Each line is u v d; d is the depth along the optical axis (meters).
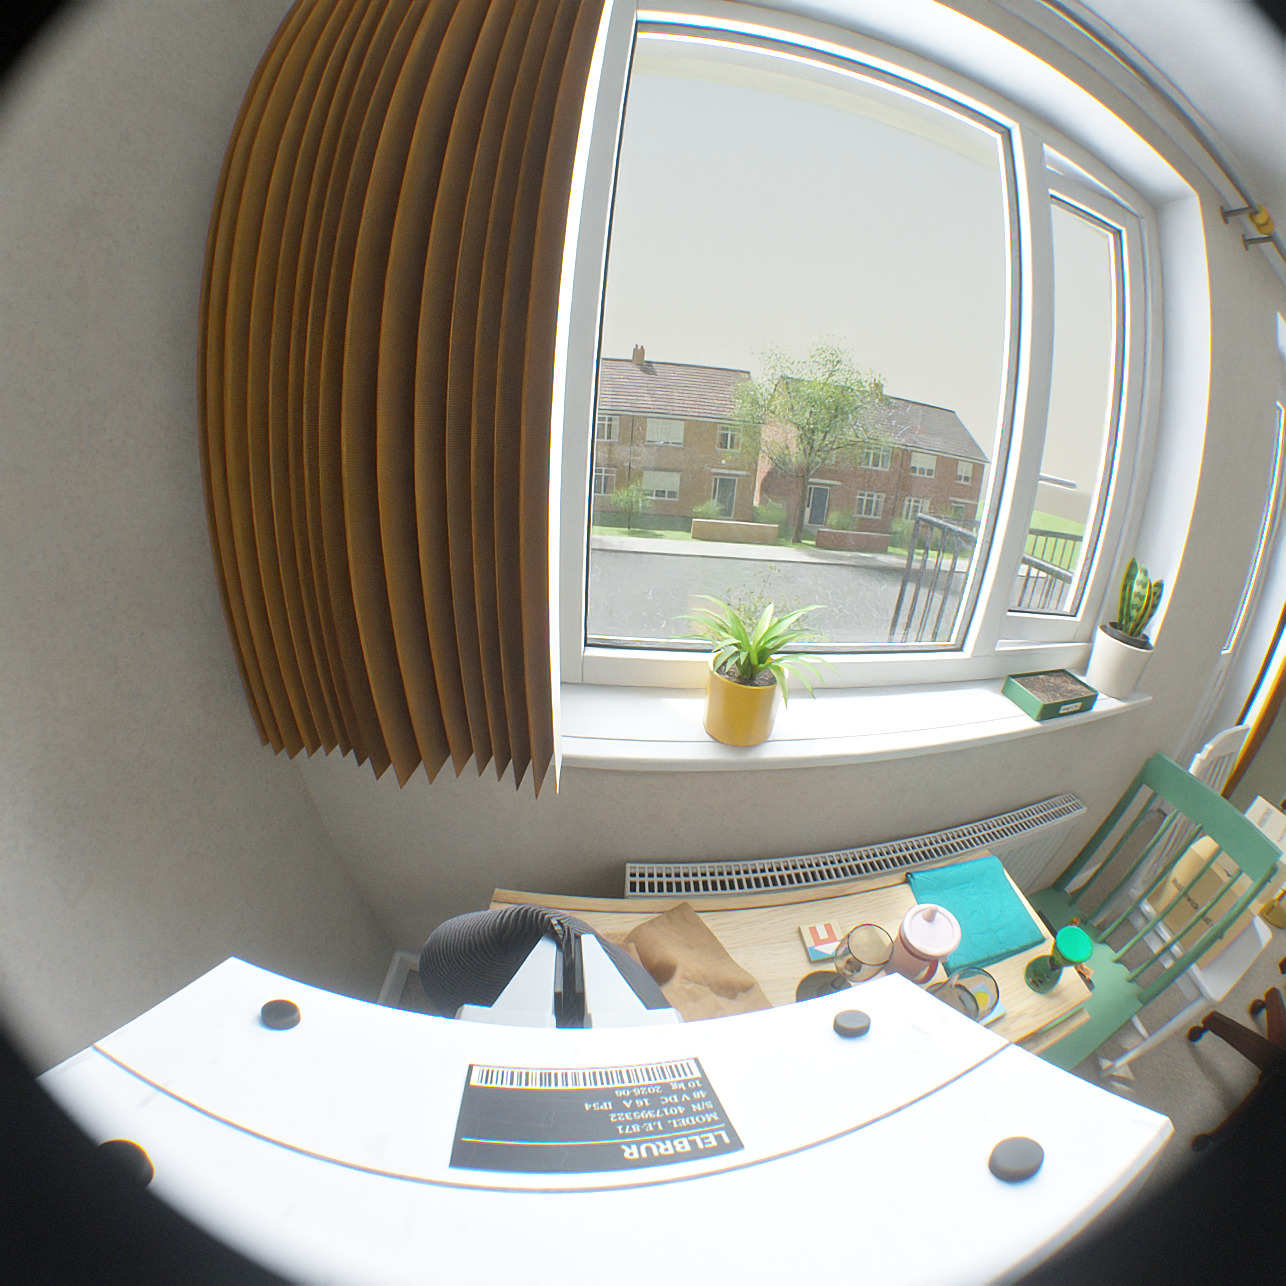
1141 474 0.638
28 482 0.145
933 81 0.418
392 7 0.195
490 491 0.384
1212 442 0.489
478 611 0.381
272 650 0.385
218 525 0.321
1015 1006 0.278
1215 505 0.532
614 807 0.606
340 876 0.627
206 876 0.315
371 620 0.365
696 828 0.629
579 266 0.516
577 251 0.509
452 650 0.423
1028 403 0.590
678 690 0.695
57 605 0.183
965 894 0.470
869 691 0.711
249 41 0.181
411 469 0.367
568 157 0.300
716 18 0.390
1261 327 0.403
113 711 0.241
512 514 0.389
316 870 0.559
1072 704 0.589
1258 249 0.335
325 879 0.578
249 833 0.422
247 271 0.271
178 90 0.142
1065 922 0.544
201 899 0.292
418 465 0.334
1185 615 0.608
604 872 0.655
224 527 0.329
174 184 0.210
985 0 0.254
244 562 0.343
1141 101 0.267
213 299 0.256
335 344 0.301
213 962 0.264
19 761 0.111
